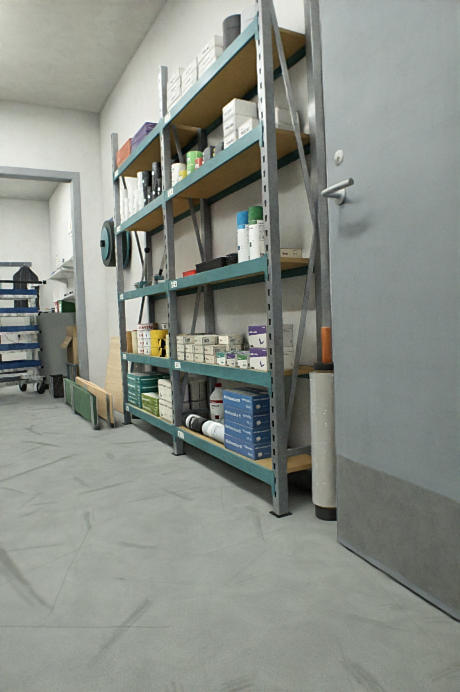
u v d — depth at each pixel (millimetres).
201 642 1019
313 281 1844
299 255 1793
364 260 1269
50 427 3352
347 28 1261
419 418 1119
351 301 1330
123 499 1908
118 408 3899
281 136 1713
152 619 1108
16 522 1699
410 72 1070
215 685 888
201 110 2310
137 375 3164
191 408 2642
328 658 950
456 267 996
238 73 1965
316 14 1693
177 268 3030
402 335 1156
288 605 1146
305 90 1806
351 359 1346
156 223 3136
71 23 3116
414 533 1149
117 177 3215
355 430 1346
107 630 1068
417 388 1120
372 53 1180
